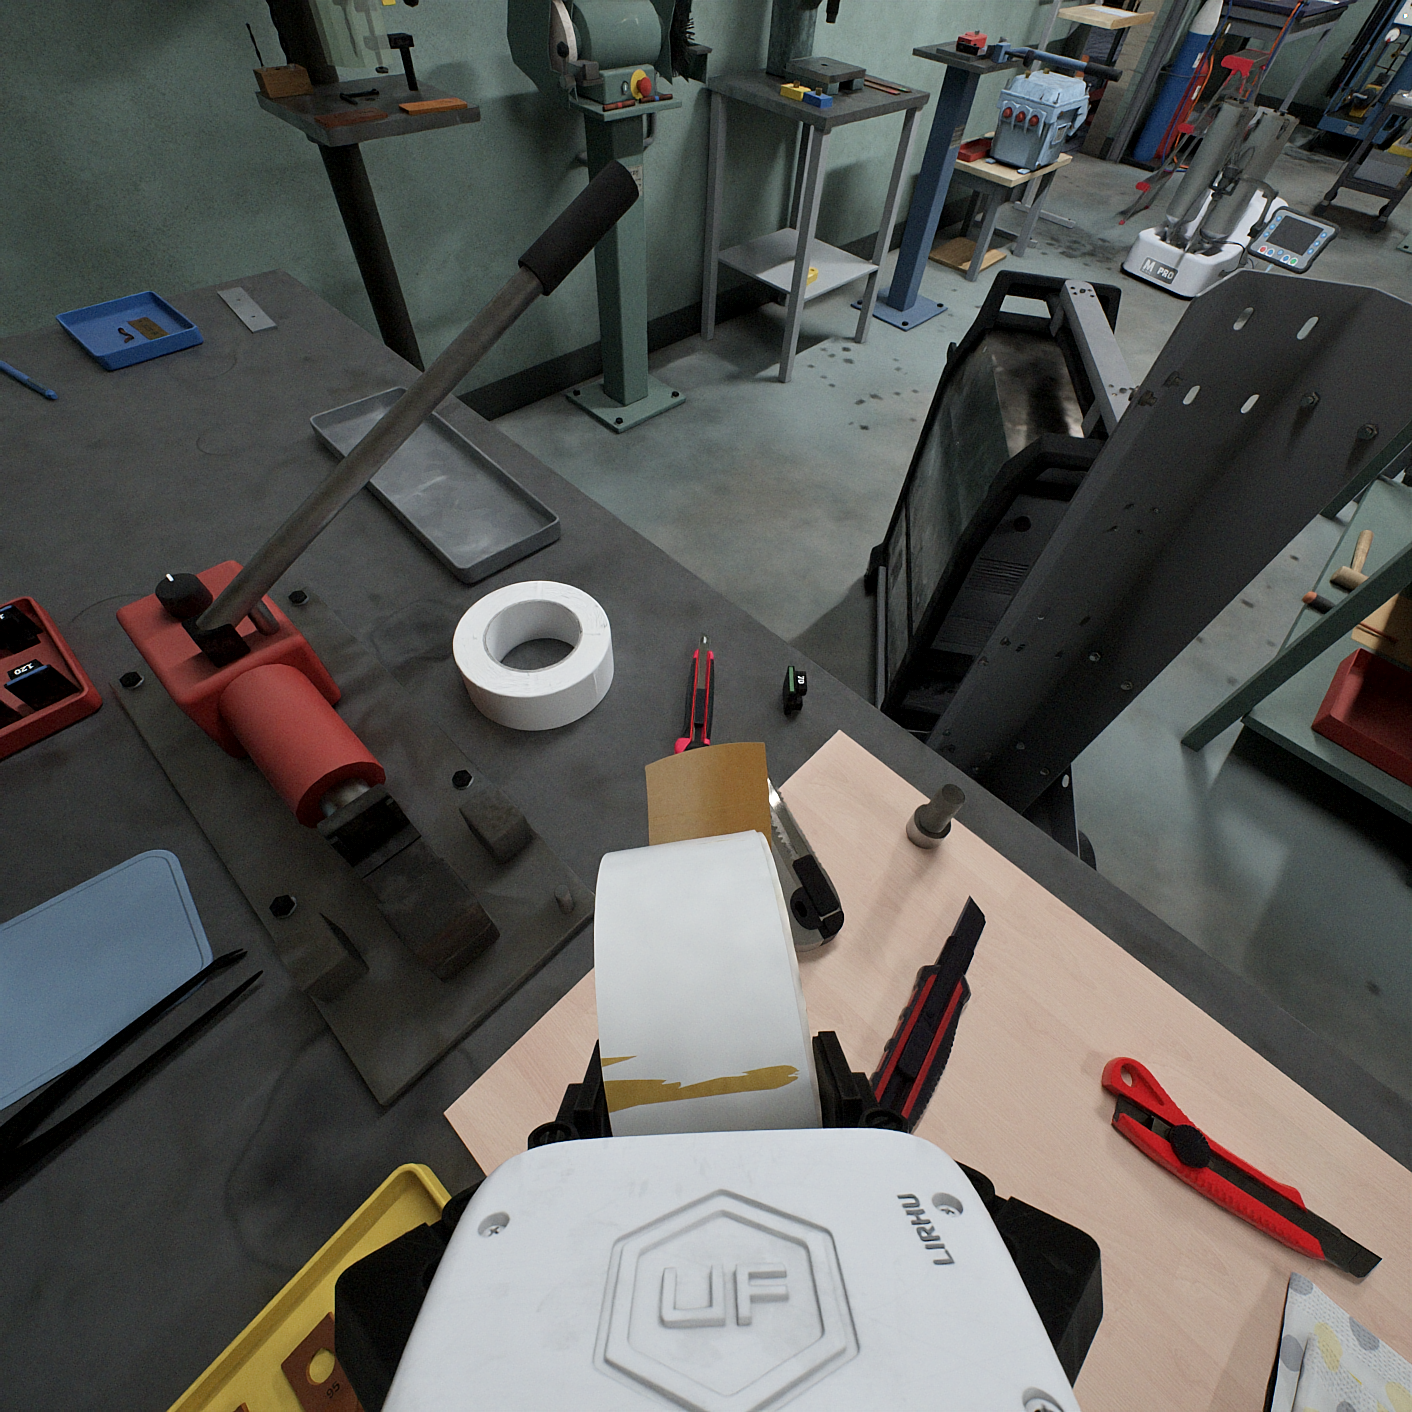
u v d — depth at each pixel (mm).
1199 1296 372
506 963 441
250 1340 329
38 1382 323
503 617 580
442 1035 413
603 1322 98
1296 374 725
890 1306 99
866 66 2665
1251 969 1387
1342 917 1471
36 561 637
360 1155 385
